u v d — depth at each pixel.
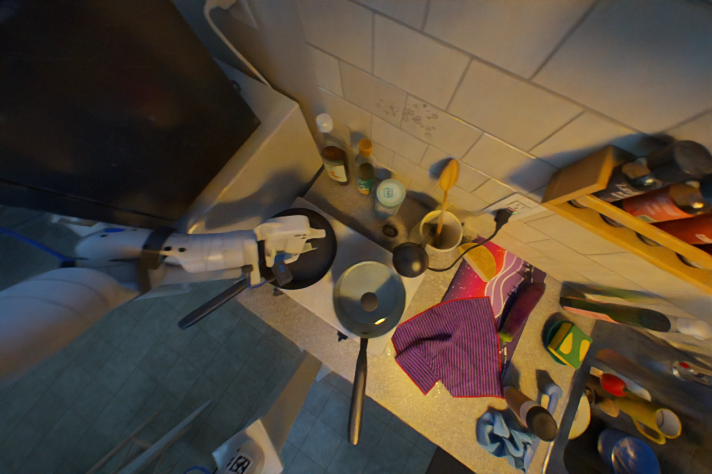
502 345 0.527
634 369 0.565
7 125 0.181
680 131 0.185
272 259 0.370
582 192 0.227
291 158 0.531
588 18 0.159
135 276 0.256
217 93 0.316
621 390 0.607
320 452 1.222
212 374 1.313
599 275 0.448
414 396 0.504
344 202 0.617
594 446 0.621
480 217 0.512
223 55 0.527
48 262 1.471
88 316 0.186
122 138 0.250
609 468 0.572
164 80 0.255
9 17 0.159
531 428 0.404
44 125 0.198
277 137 0.447
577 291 0.560
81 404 1.275
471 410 0.497
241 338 1.361
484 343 0.527
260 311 0.547
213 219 0.414
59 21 0.177
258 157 0.430
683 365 0.473
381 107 0.368
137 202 0.300
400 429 1.248
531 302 0.510
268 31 0.367
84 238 0.231
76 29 0.186
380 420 1.259
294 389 0.662
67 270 0.193
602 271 0.432
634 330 0.535
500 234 0.531
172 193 0.337
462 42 0.217
